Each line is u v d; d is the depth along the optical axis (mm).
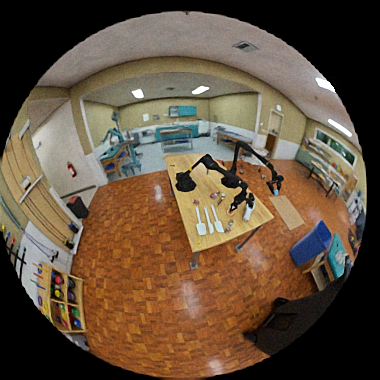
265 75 1022
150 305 738
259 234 1318
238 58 756
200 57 1007
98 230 1492
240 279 904
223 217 749
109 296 729
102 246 1273
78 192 2437
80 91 846
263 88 1583
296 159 3891
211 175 1189
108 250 1237
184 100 4776
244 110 3015
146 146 5238
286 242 1096
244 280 882
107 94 1816
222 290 845
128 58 714
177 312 687
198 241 621
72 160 1814
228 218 738
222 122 4714
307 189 1981
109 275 954
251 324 407
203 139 5698
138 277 996
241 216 738
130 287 883
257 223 672
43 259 386
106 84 1053
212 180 1112
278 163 3315
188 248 1299
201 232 658
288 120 2375
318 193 1774
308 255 592
